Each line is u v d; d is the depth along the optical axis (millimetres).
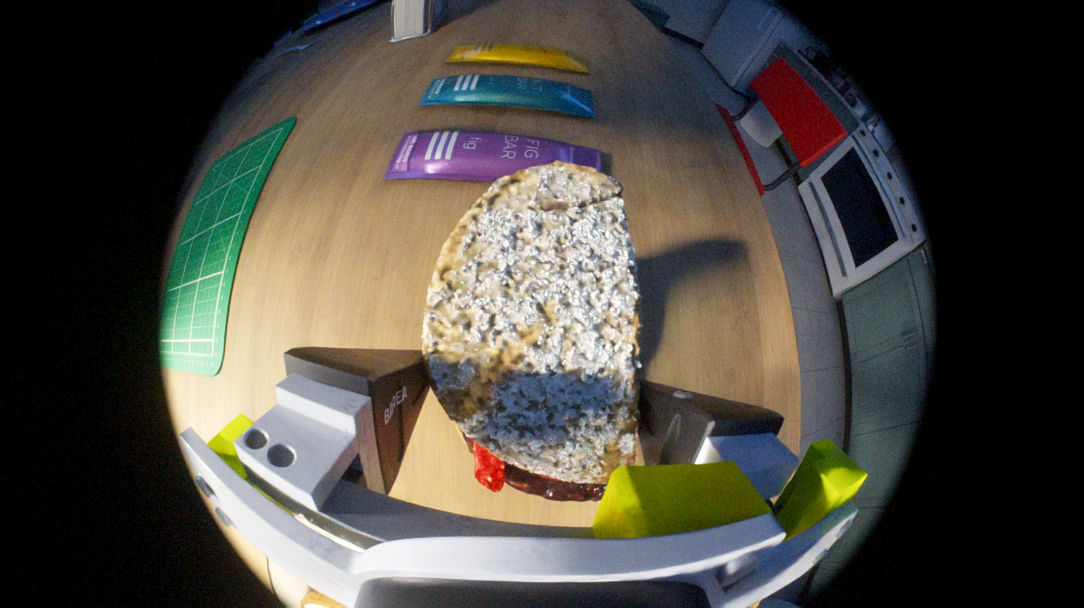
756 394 167
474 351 90
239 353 117
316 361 54
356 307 142
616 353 97
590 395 95
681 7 1598
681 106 244
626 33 299
